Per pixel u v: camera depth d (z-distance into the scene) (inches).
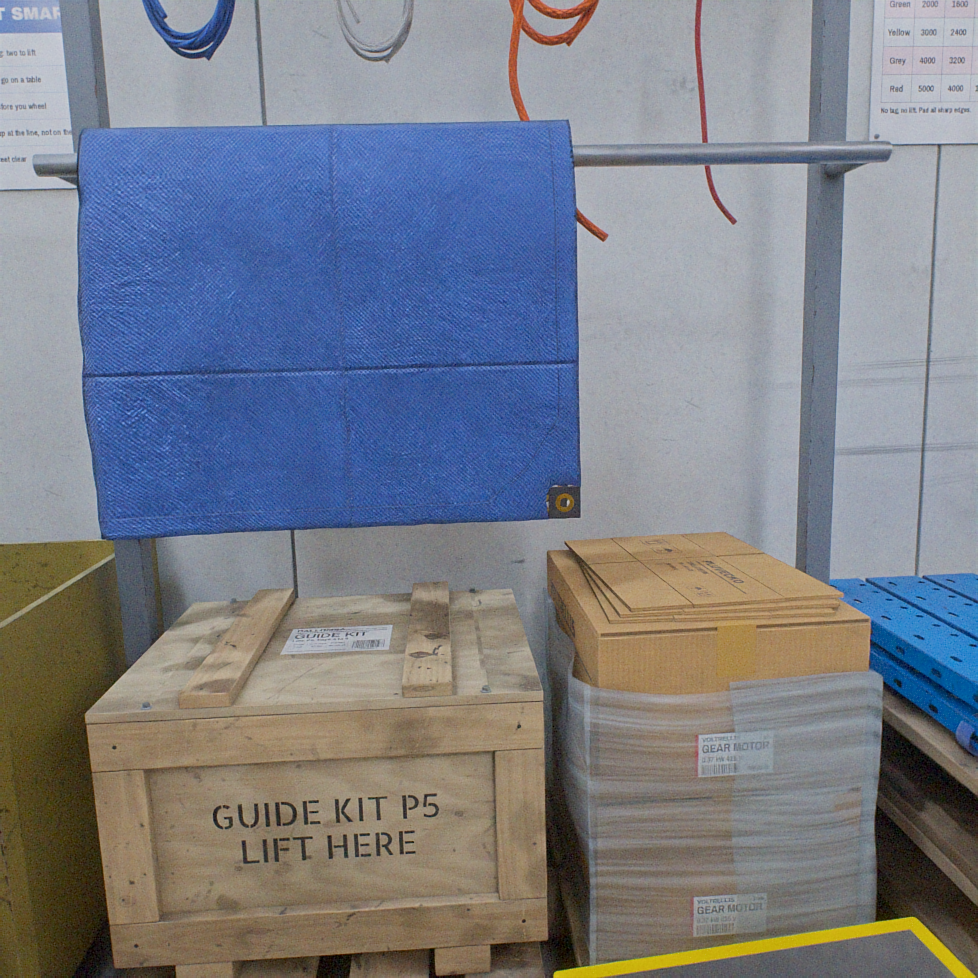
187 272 39.15
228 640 44.75
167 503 40.21
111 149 39.06
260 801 39.42
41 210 53.11
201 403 39.97
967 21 54.48
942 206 56.48
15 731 37.95
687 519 58.91
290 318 39.92
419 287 39.97
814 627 39.44
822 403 48.45
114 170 38.86
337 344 40.20
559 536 58.55
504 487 41.83
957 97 55.22
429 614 48.23
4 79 51.60
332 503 41.28
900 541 60.12
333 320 40.00
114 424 39.33
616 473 58.07
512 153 39.95
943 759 40.41
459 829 40.26
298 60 52.61
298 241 39.32
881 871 46.54
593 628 39.71
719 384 57.51
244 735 38.11
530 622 59.42
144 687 40.41
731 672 39.44
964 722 39.90
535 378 41.01
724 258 56.16
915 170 55.98
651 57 53.84
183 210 38.84
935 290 57.36
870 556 60.16
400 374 40.62
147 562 48.35
